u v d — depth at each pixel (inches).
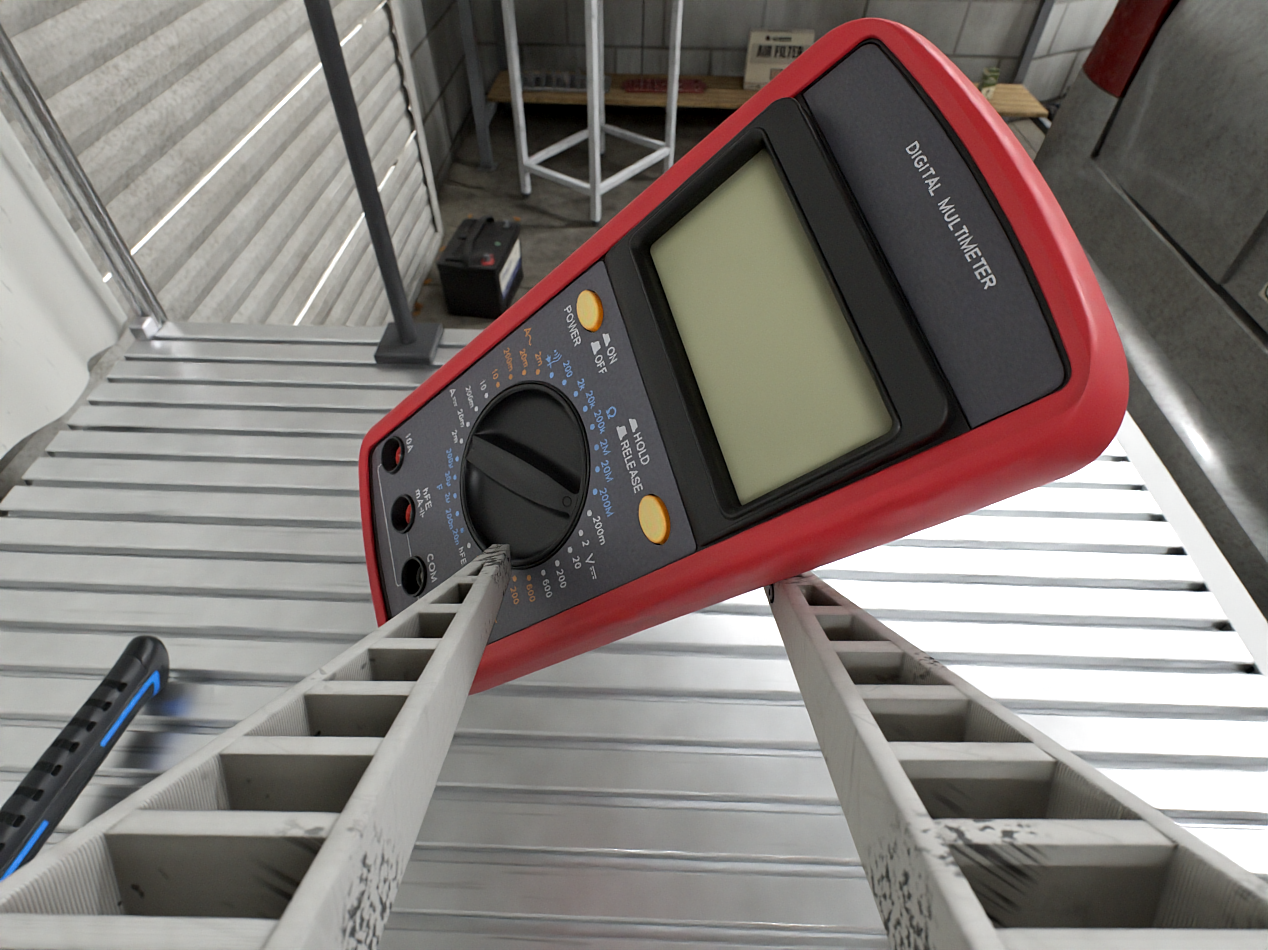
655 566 5.60
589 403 6.26
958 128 4.41
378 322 73.52
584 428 6.26
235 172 47.85
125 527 22.89
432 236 90.38
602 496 6.04
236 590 21.48
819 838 16.72
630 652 20.51
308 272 58.79
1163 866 2.88
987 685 19.39
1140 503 23.93
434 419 7.72
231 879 2.98
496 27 111.57
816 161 4.88
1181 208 39.04
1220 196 36.18
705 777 17.66
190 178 43.75
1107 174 45.88
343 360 28.87
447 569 7.29
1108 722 18.69
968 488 4.24
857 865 16.63
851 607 5.09
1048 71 116.95
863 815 3.51
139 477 24.39
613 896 15.86
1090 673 19.65
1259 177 33.76
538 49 116.51
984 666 19.78
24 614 20.66
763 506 4.95
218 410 26.74
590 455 6.18
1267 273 33.70
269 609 20.85
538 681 19.38
